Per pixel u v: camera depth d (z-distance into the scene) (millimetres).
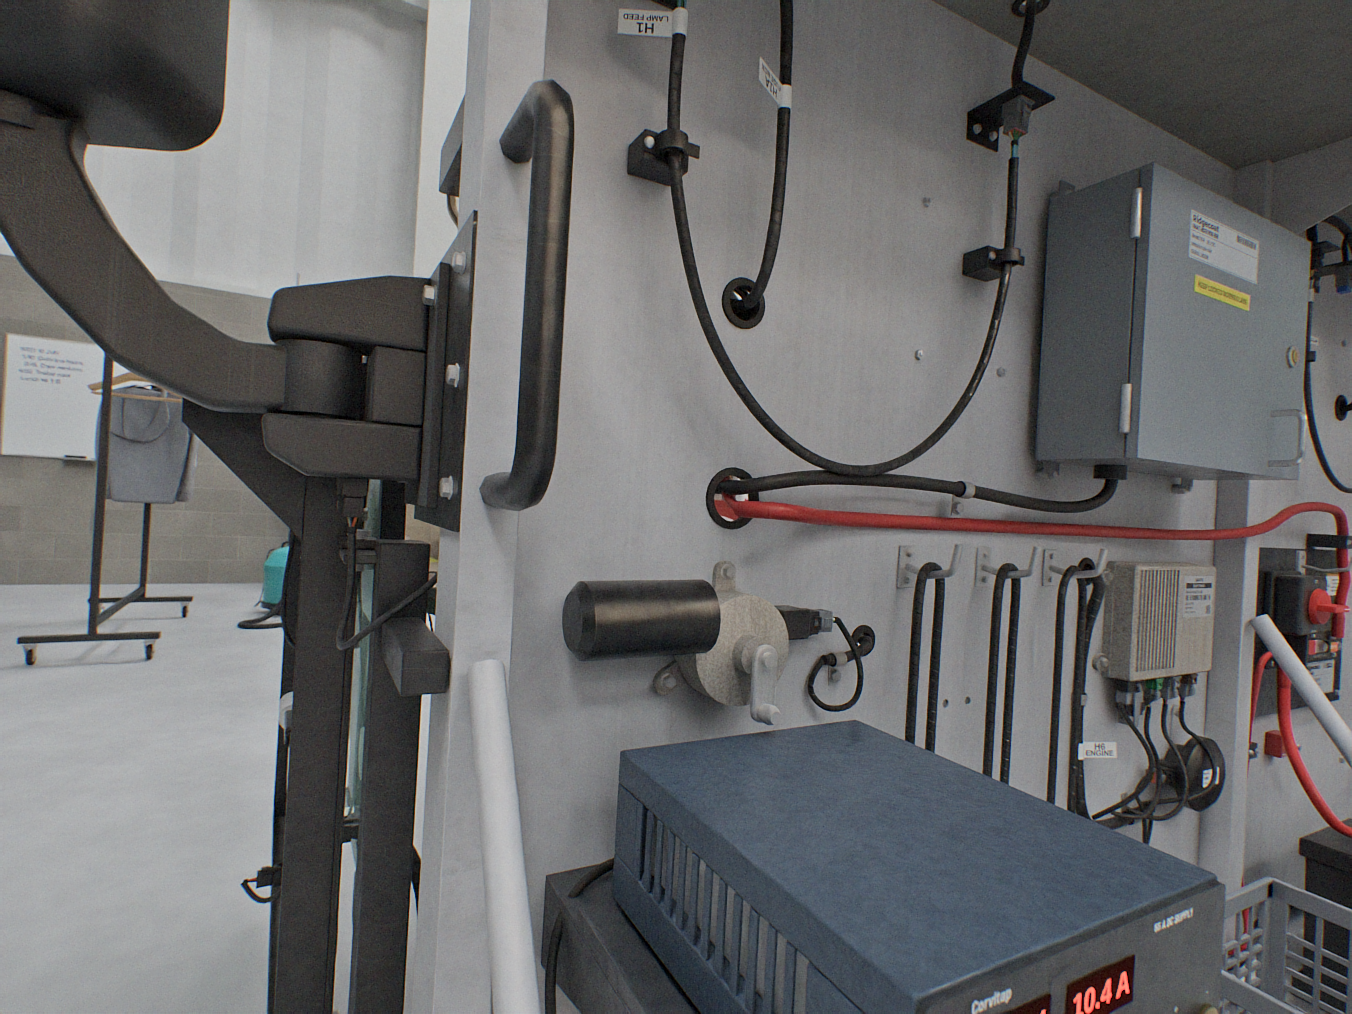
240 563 6052
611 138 562
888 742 562
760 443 639
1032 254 818
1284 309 850
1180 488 962
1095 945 316
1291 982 1020
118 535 5647
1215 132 942
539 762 545
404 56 6726
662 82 582
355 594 664
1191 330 749
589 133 553
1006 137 791
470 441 475
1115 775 925
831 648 685
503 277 483
